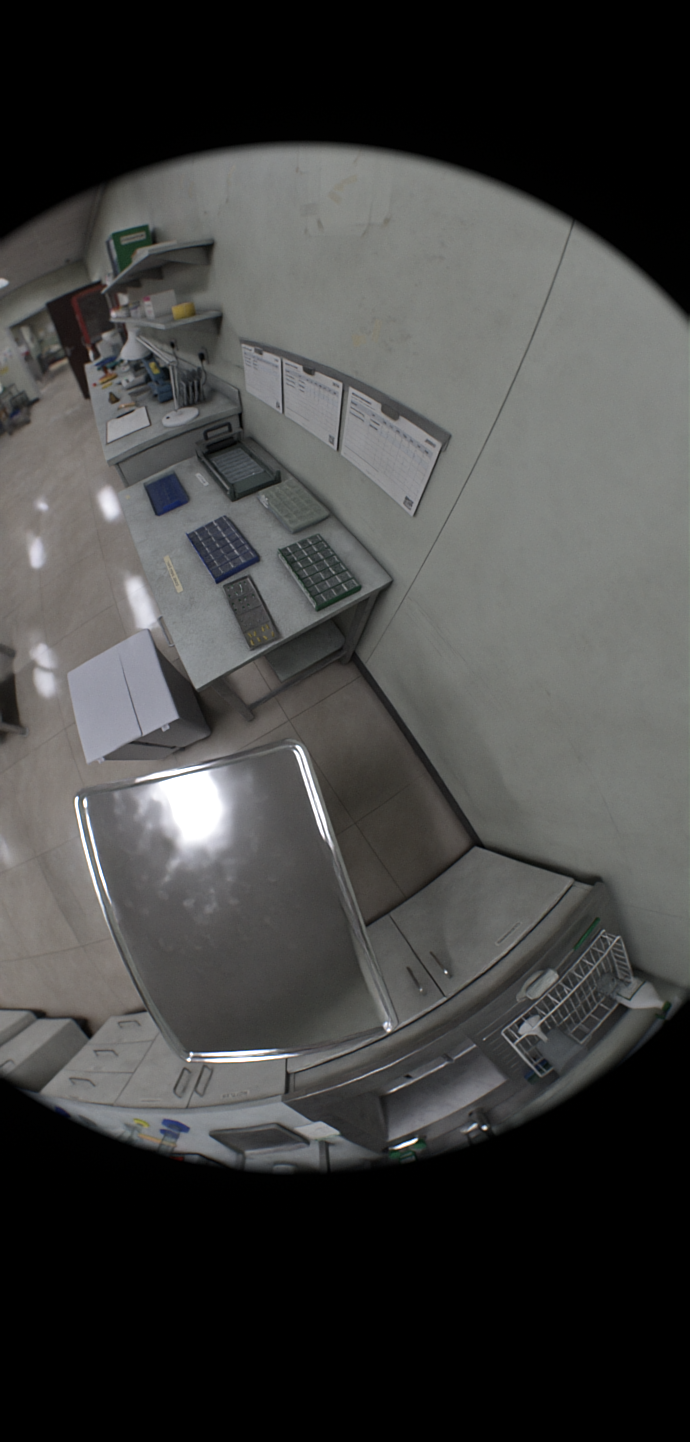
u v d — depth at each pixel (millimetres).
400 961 697
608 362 133
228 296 580
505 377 272
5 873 1053
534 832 744
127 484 1095
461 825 1278
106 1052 413
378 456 626
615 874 417
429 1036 329
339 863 451
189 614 836
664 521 188
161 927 404
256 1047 294
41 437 2858
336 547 924
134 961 366
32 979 766
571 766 526
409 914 953
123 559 1843
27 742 1380
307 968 384
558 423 255
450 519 565
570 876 605
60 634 1639
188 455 1152
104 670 979
